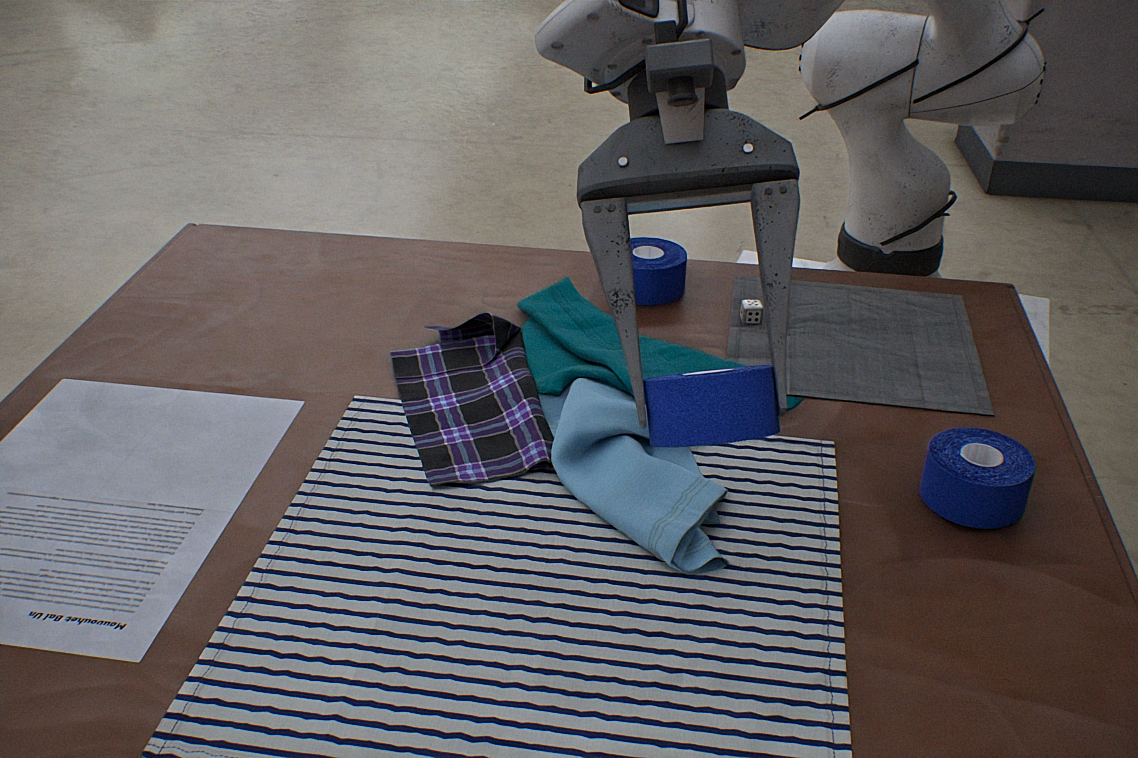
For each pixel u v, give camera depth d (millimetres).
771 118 3847
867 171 1294
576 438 858
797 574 766
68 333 2522
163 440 891
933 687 681
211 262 1164
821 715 661
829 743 643
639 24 668
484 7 5111
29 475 849
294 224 3042
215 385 962
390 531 799
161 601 735
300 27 4779
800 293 1120
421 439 894
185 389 956
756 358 1011
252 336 1034
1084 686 683
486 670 688
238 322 1056
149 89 4034
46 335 2513
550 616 728
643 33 681
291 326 1051
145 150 3508
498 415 912
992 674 691
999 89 1198
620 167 680
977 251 2961
